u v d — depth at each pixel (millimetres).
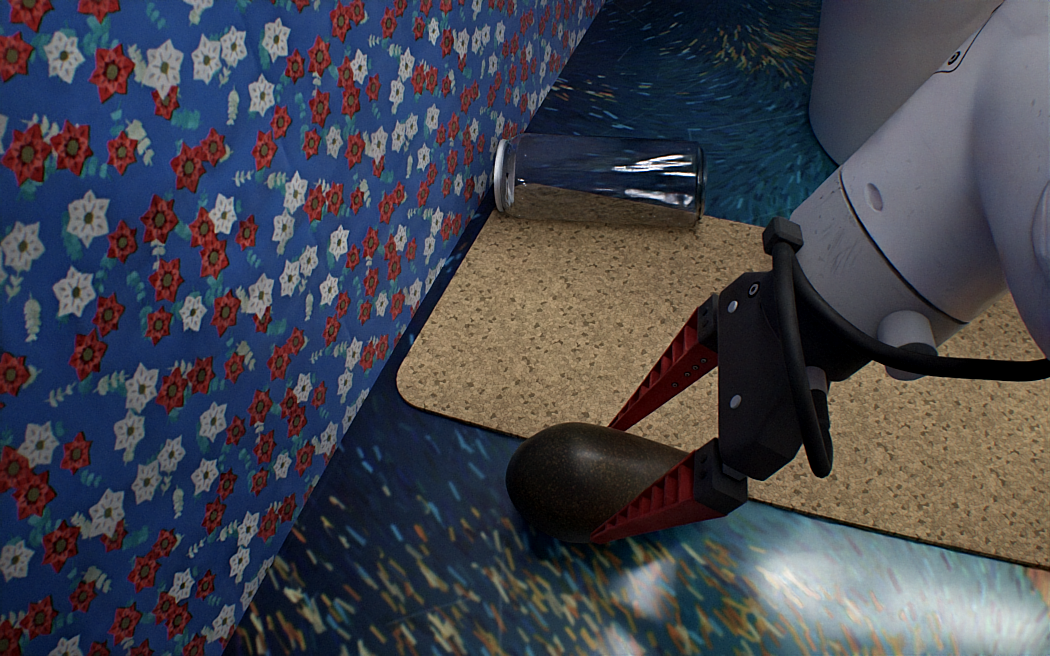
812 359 269
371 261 459
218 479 352
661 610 380
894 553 385
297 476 425
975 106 197
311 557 415
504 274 551
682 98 699
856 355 264
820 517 405
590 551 406
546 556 407
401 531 423
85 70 227
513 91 630
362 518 430
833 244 242
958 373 214
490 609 388
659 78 727
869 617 362
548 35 685
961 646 343
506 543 414
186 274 303
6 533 230
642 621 377
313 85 359
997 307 492
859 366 272
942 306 227
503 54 589
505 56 595
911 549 385
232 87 303
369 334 477
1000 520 384
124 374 278
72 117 227
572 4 736
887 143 229
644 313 515
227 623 378
